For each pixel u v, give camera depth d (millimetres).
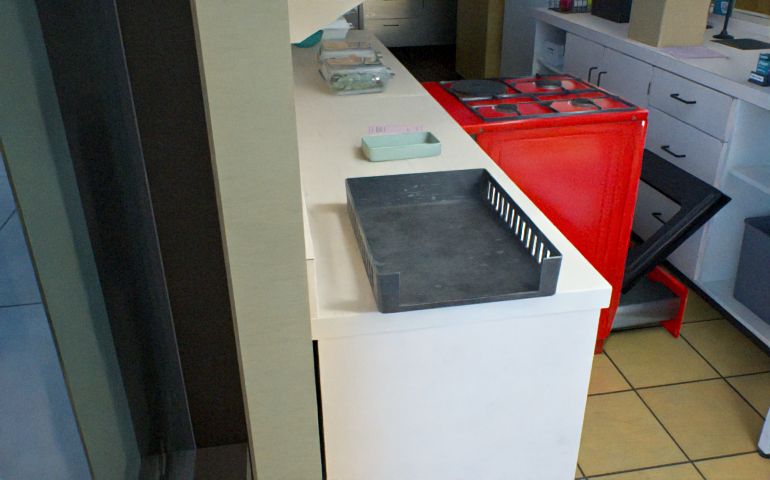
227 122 599
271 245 659
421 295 924
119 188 520
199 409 674
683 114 2480
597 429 1954
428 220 1143
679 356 2264
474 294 925
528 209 1190
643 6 2771
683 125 2486
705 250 2455
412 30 6446
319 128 1637
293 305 693
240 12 561
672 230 2174
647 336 2370
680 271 2715
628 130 1926
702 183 2210
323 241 1085
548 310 944
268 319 695
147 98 534
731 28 3098
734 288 2397
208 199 580
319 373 948
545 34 3833
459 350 950
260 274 671
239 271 665
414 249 1048
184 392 654
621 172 1983
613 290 2172
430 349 940
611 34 2990
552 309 945
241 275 667
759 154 2306
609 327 2237
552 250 926
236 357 655
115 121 531
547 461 1080
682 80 2468
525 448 1058
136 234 575
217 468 671
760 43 2754
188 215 583
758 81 2134
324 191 1275
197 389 663
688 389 2110
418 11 6404
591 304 953
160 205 574
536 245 980
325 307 906
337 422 968
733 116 2237
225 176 620
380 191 1179
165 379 605
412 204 1199
